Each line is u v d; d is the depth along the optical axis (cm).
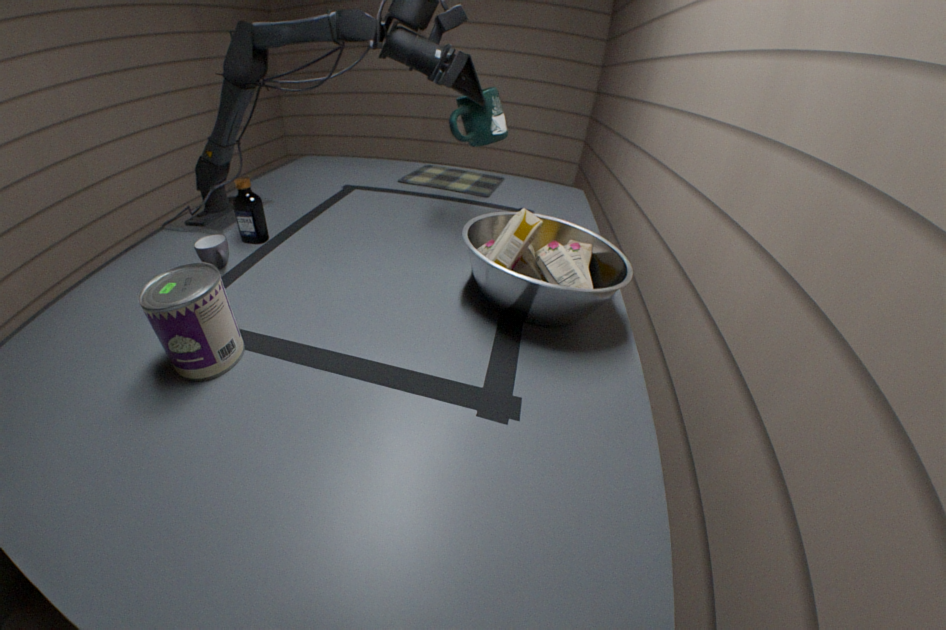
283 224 78.0
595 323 52.1
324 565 28.5
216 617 24.9
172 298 36.4
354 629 24.9
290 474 34.6
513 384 43.0
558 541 29.4
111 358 46.6
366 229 74.9
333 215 81.1
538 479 34.0
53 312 56.4
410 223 77.3
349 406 40.7
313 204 87.1
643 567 27.0
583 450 36.2
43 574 25.2
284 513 31.7
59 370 45.0
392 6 44.3
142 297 37.0
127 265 67.7
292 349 47.4
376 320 51.8
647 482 33.0
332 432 38.1
